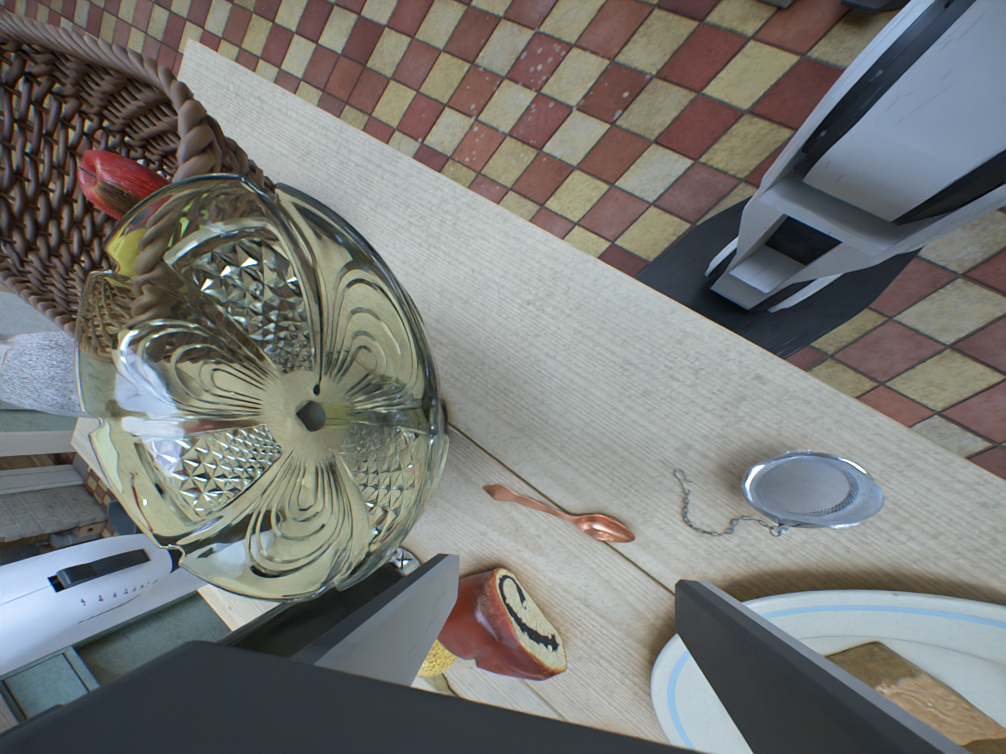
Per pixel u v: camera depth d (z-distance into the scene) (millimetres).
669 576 174
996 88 167
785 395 142
